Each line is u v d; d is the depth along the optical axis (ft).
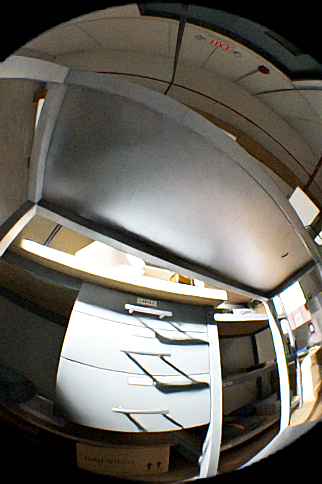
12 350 1.609
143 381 0.956
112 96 0.579
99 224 1.218
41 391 1.326
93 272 1.422
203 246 1.340
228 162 0.842
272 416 0.907
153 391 0.904
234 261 1.466
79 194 1.030
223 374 2.795
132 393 0.846
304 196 6.525
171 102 0.552
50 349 2.136
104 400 0.721
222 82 5.041
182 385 0.997
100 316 1.293
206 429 0.645
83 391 0.720
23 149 6.321
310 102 2.082
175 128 0.728
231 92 5.423
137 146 0.811
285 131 6.272
